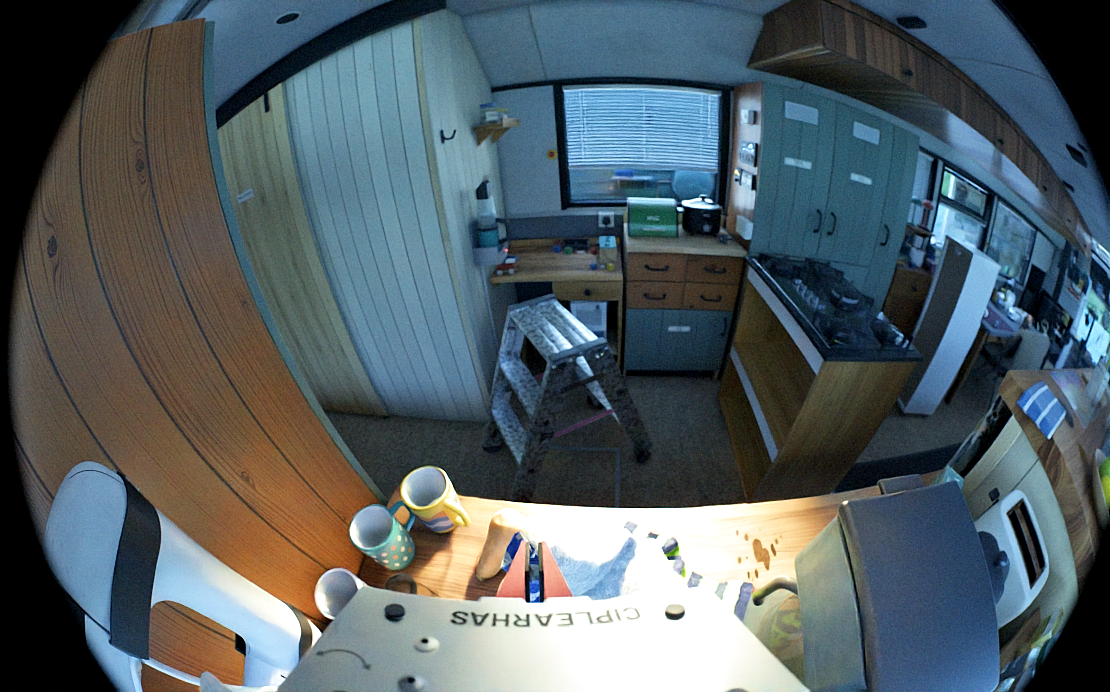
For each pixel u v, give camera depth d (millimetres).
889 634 107
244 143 944
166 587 59
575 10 984
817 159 1200
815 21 555
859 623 133
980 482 335
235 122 862
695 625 72
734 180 1549
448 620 74
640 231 1700
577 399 2054
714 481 1530
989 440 392
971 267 950
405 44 802
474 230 1501
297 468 373
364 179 1139
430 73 911
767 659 52
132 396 133
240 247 273
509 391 1588
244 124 882
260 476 304
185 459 195
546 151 1731
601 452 1732
